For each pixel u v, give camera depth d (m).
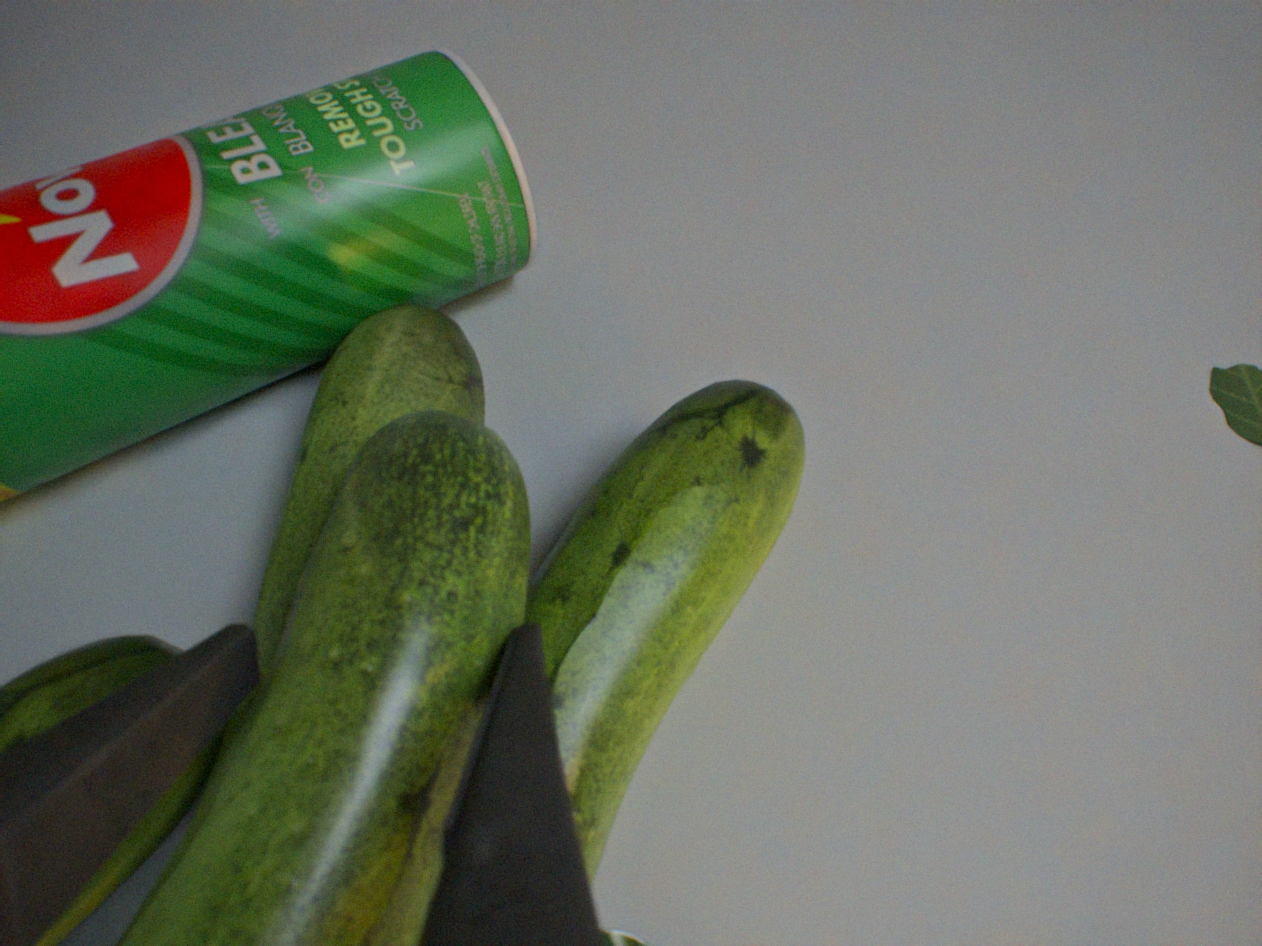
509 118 0.317
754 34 0.354
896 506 0.232
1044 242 0.292
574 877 0.076
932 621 0.214
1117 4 0.378
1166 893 0.182
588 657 0.161
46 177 0.196
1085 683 0.206
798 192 0.301
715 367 0.256
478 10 0.355
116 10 0.343
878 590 0.218
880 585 0.218
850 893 0.179
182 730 0.117
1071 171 0.313
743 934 0.174
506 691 0.115
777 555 0.222
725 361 0.257
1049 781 0.193
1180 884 0.183
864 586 0.218
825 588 0.217
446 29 0.347
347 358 0.203
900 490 0.234
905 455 0.241
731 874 0.180
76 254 0.185
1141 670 0.209
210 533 0.219
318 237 0.205
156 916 0.111
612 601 0.166
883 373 0.257
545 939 0.068
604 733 0.157
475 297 0.267
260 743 0.123
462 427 0.152
